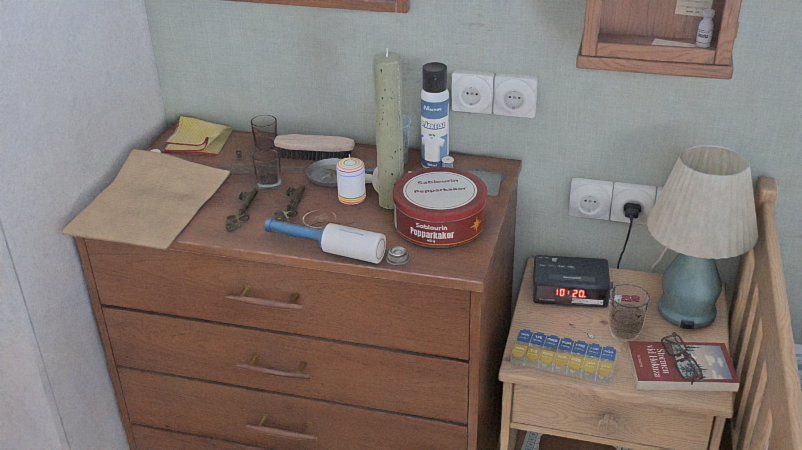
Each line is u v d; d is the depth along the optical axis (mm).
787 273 1899
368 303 1647
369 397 1774
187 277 1727
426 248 1631
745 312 1805
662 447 1722
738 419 1761
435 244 1624
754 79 1703
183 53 1989
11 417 1836
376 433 1823
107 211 1753
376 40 1855
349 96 1940
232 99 2020
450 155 1920
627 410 1690
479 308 1588
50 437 1839
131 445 2045
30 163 1637
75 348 1847
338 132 1995
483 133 1905
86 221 1725
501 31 1777
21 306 1664
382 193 1733
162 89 2053
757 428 1529
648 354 1708
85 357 1886
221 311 1752
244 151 1956
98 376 1944
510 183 1817
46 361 1756
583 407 1714
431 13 1794
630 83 1767
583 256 2003
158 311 1796
